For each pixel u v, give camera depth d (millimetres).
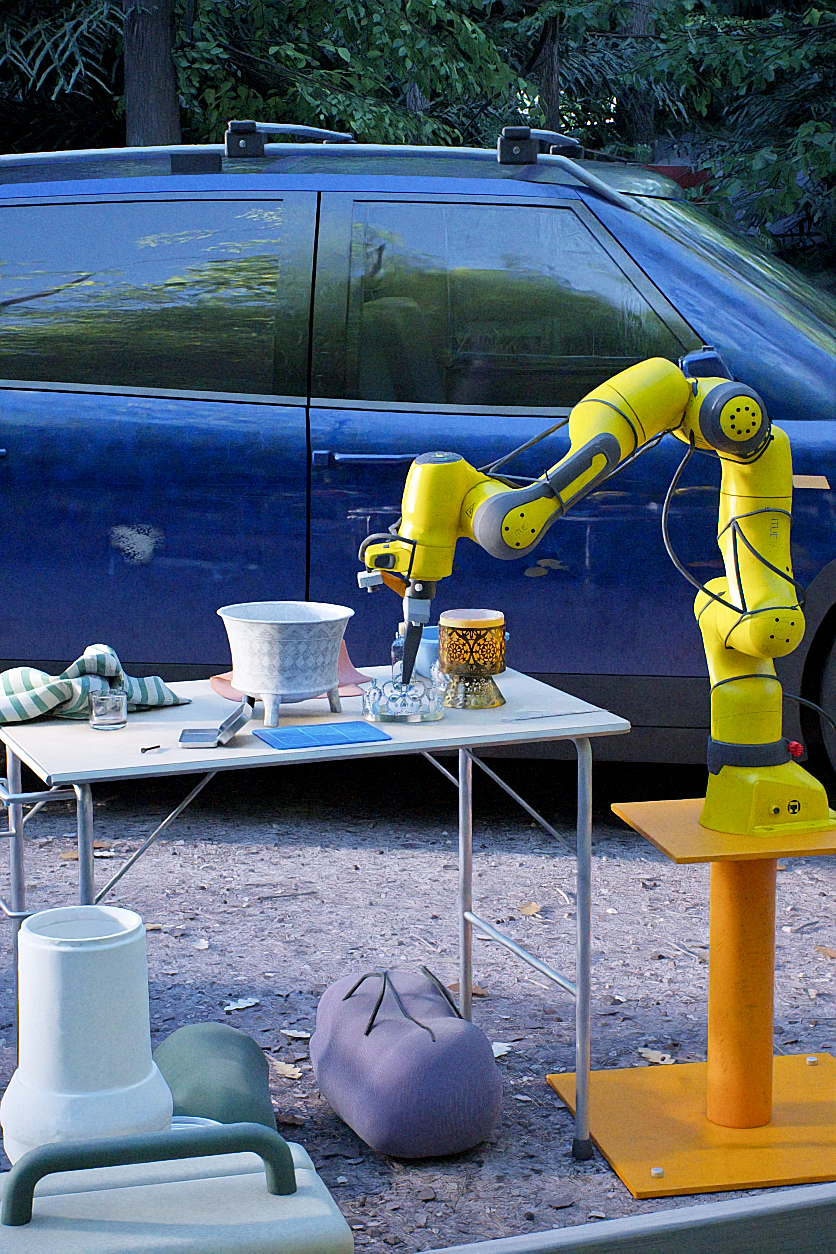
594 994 4634
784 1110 4022
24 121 10373
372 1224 3610
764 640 3733
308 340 5596
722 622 3813
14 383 5686
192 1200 1558
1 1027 4468
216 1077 3748
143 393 5643
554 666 5534
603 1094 4095
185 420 5603
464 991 4275
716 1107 3959
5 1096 1698
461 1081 3790
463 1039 3816
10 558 5680
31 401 5661
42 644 5711
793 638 3743
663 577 5454
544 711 3804
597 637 5504
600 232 5575
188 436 5597
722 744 3846
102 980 1654
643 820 3928
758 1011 3915
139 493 5611
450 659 3821
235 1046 3941
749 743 3831
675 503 5427
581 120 13161
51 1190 1579
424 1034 3812
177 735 3648
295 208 5662
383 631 5575
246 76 11321
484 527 3574
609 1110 4024
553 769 6438
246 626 3682
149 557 5630
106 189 5747
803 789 3861
